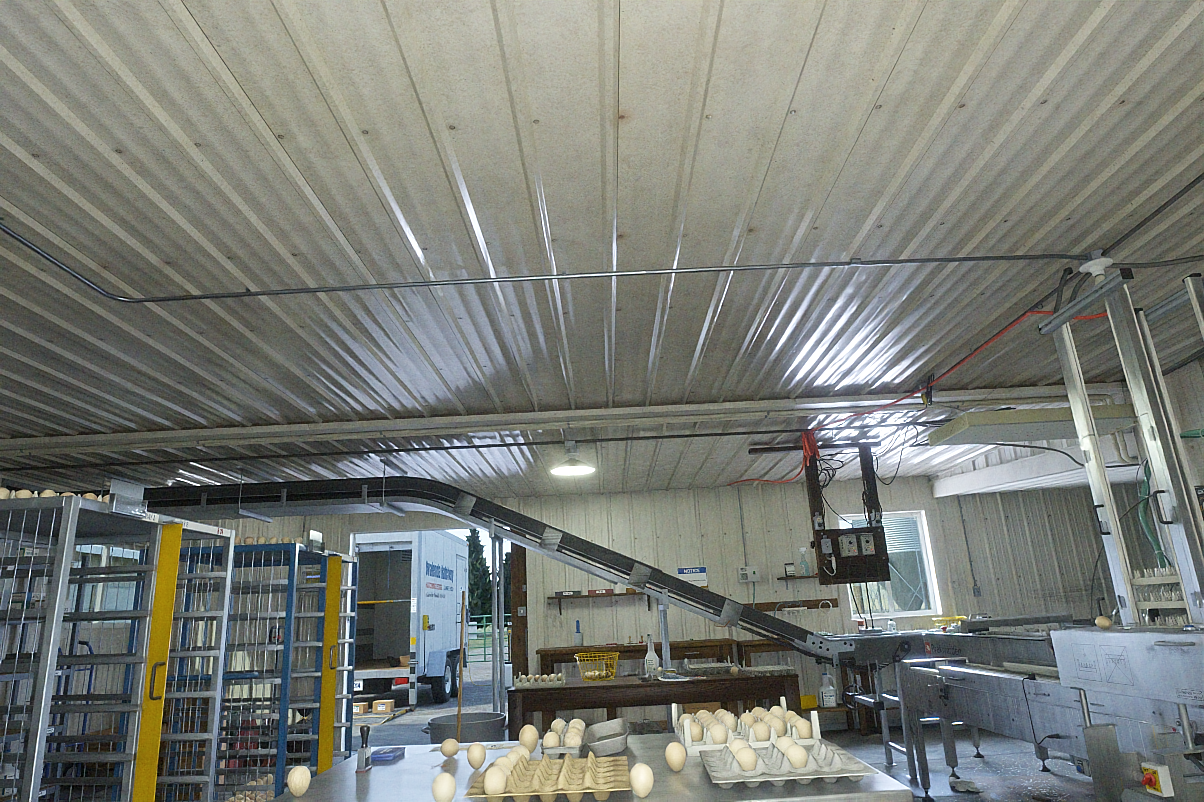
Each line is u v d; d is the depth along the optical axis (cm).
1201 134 198.9
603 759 149.3
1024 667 357.4
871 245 256.2
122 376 345.2
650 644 490.5
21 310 269.7
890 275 277.7
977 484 632.5
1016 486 655.8
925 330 340.4
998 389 433.9
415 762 165.9
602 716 667.2
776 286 281.5
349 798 133.0
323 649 299.5
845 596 694.3
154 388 364.4
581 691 431.8
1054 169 210.9
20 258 232.7
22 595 502.6
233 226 222.4
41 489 553.5
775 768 133.8
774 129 188.0
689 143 192.2
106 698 219.4
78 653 586.3
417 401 405.9
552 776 135.5
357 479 525.4
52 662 156.1
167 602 193.8
